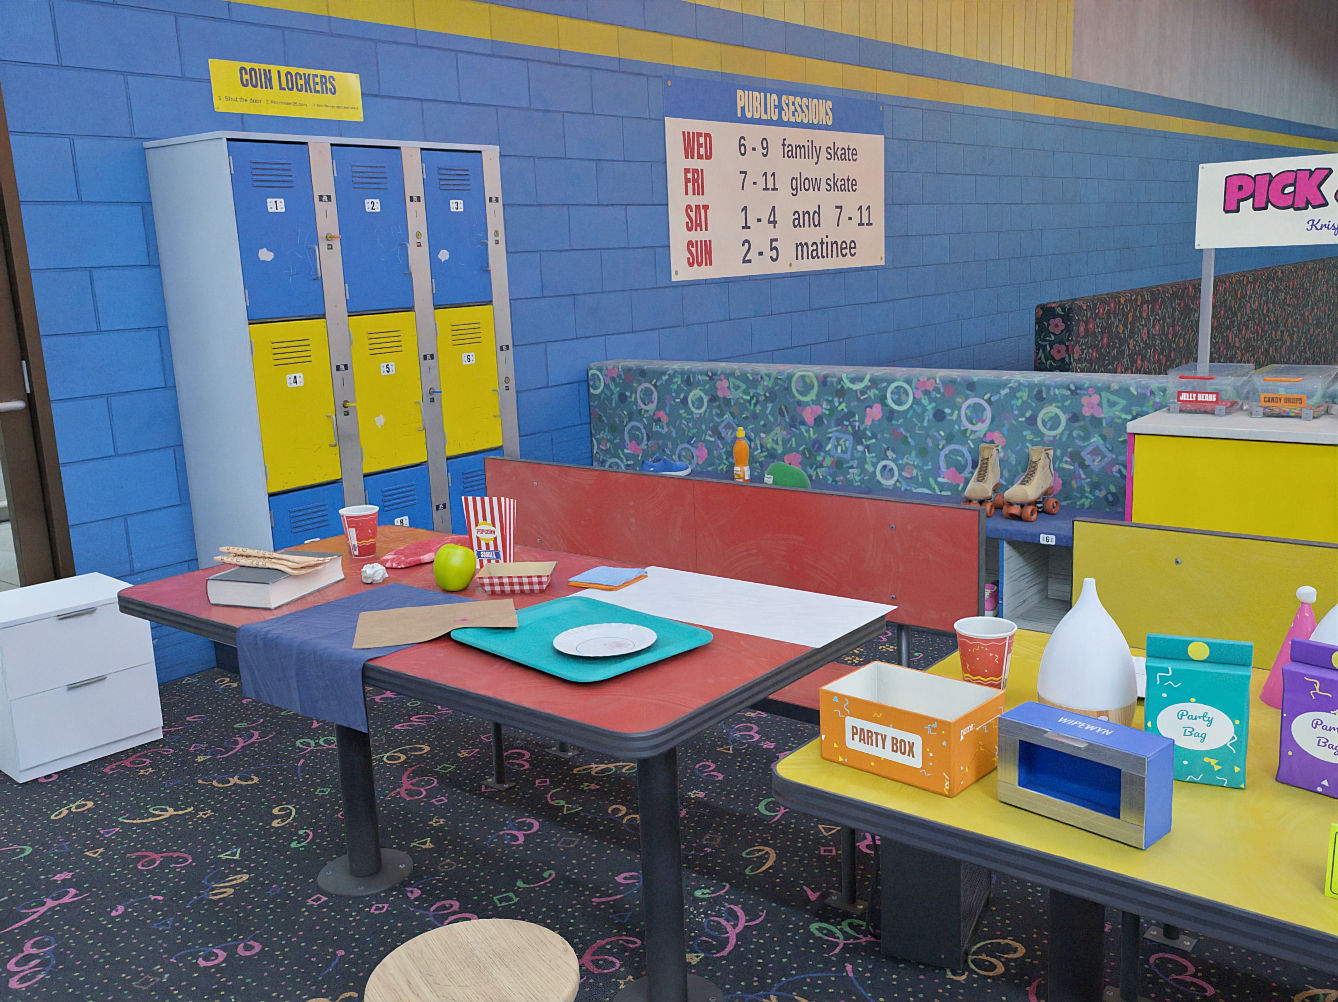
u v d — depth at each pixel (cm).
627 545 319.1
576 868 288.7
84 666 358.0
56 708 353.7
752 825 306.1
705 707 185.3
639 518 314.7
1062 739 140.8
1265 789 151.0
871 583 274.8
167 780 348.8
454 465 462.7
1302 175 372.4
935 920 241.9
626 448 574.1
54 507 393.7
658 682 196.1
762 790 325.3
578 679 193.9
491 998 164.9
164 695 417.8
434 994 166.4
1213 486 355.6
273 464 401.9
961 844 143.6
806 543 283.7
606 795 326.3
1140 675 190.4
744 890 275.7
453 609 240.7
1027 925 257.6
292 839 309.7
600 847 298.2
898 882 243.7
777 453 521.0
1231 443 350.4
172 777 350.6
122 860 303.2
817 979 241.7
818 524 280.7
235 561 259.8
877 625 225.5
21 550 391.0
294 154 397.5
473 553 254.4
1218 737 150.9
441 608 241.7
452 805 324.5
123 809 331.6
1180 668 151.1
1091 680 160.3
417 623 232.5
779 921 262.7
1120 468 431.3
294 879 289.7
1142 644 239.0
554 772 342.1
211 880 291.2
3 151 372.5
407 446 444.3
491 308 469.9
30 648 346.7
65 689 354.9
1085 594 163.2
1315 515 340.4
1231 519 354.2
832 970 244.5
